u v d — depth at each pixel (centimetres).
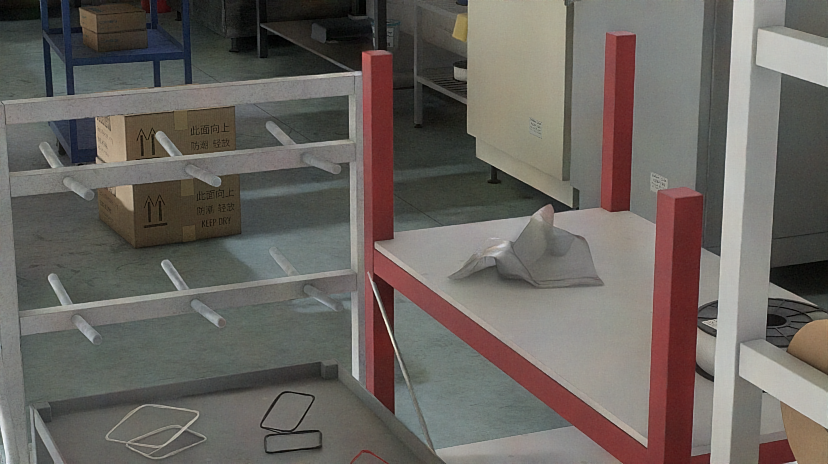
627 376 233.8
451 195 693.4
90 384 497.5
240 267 603.0
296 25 959.2
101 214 658.0
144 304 345.5
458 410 478.3
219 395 275.6
